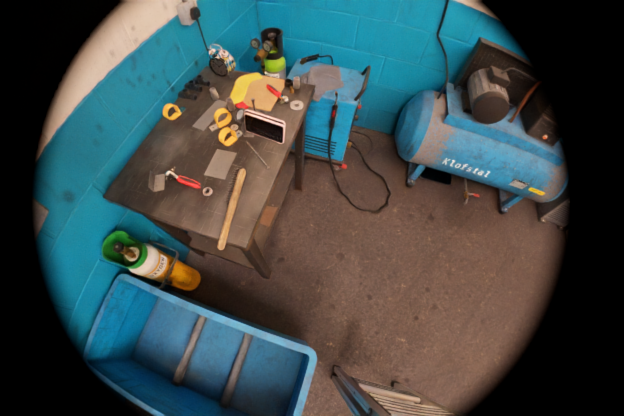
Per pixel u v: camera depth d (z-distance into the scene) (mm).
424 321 1365
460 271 1507
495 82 1055
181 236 1216
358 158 1929
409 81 1587
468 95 1278
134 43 733
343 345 1307
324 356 1279
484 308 1390
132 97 811
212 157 856
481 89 1095
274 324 1356
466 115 1236
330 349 1297
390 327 1352
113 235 845
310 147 1700
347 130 1455
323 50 1589
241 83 1053
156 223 1014
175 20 870
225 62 987
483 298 1420
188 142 889
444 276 1492
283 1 1367
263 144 888
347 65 1634
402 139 1490
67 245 693
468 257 1552
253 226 734
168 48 895
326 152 1691
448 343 1301
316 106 1368
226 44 1276
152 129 922
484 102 1076
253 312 1384
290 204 1723
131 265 875
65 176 638
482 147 1287
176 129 921
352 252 1564
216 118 887
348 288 1457
